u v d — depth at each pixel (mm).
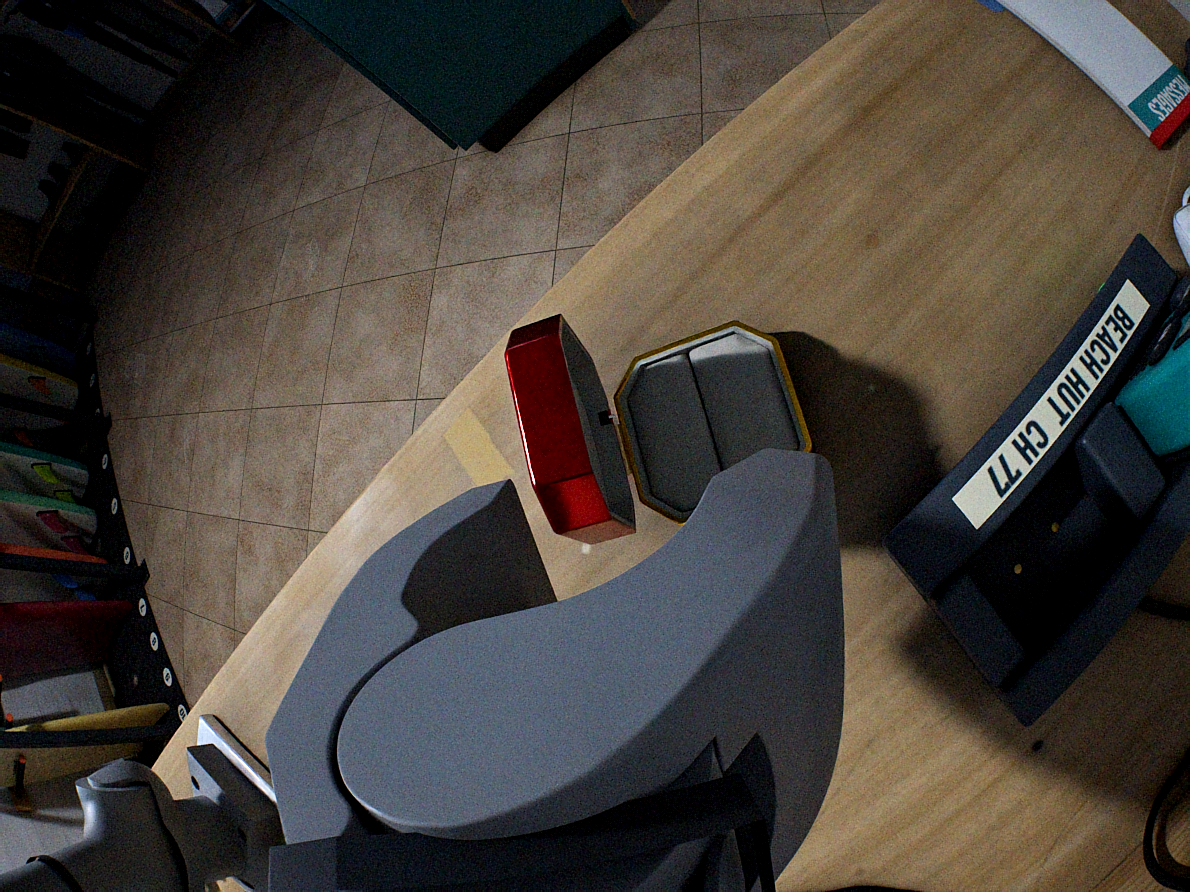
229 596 1711
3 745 960
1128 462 169
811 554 103
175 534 1881
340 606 120
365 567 134
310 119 1921
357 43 1017
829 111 282
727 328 269
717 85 1302
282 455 1673
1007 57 240
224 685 401
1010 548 215
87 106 2103
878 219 267
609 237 321
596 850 68
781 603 94
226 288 1940
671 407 275
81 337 2617
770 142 293
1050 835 190
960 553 202
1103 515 198
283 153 1949
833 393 267
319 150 1850
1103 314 184
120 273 2472
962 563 202
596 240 1365
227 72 2409
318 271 1727
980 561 220
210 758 363
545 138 1467
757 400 261
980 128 247
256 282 1860
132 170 2734
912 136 262
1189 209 177
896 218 263
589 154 1408
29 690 1635
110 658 2055
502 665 93
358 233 1680
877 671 243
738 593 93
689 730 80
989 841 204
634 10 1431
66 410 2025
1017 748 209
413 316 1541
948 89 255
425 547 136
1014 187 238
